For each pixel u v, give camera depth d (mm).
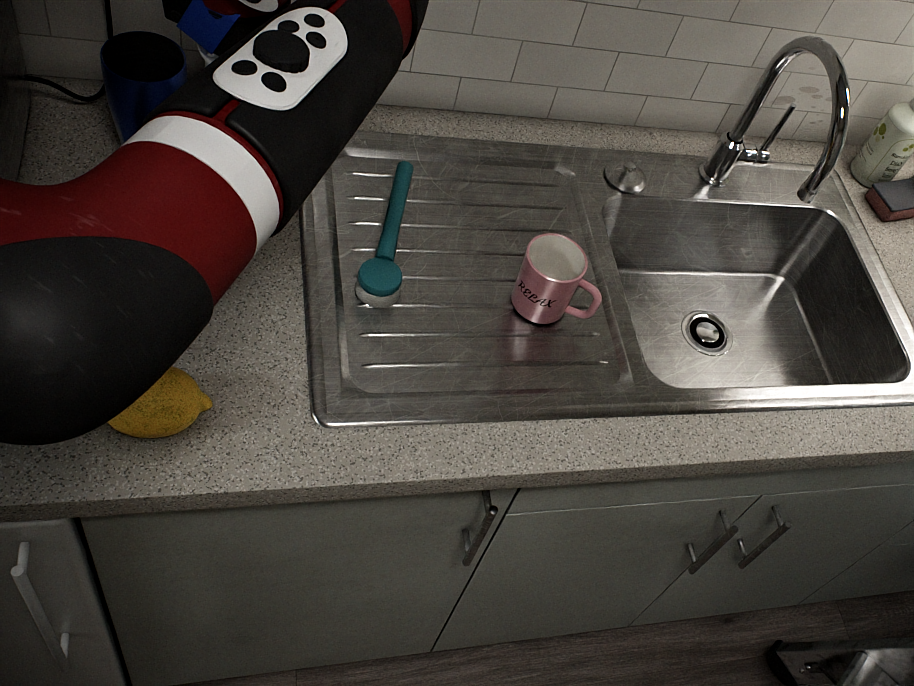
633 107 1449
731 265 1572
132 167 452
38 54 1158
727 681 1953
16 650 1205
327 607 1374
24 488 884
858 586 1946
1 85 991
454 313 1163
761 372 1473
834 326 1508
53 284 390
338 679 1727
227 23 742
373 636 1537
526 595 1525
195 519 1043
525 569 1417
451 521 1201
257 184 492
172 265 434
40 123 1140
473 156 1331
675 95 1446
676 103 1461
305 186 534
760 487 1334
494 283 1212
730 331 1503
